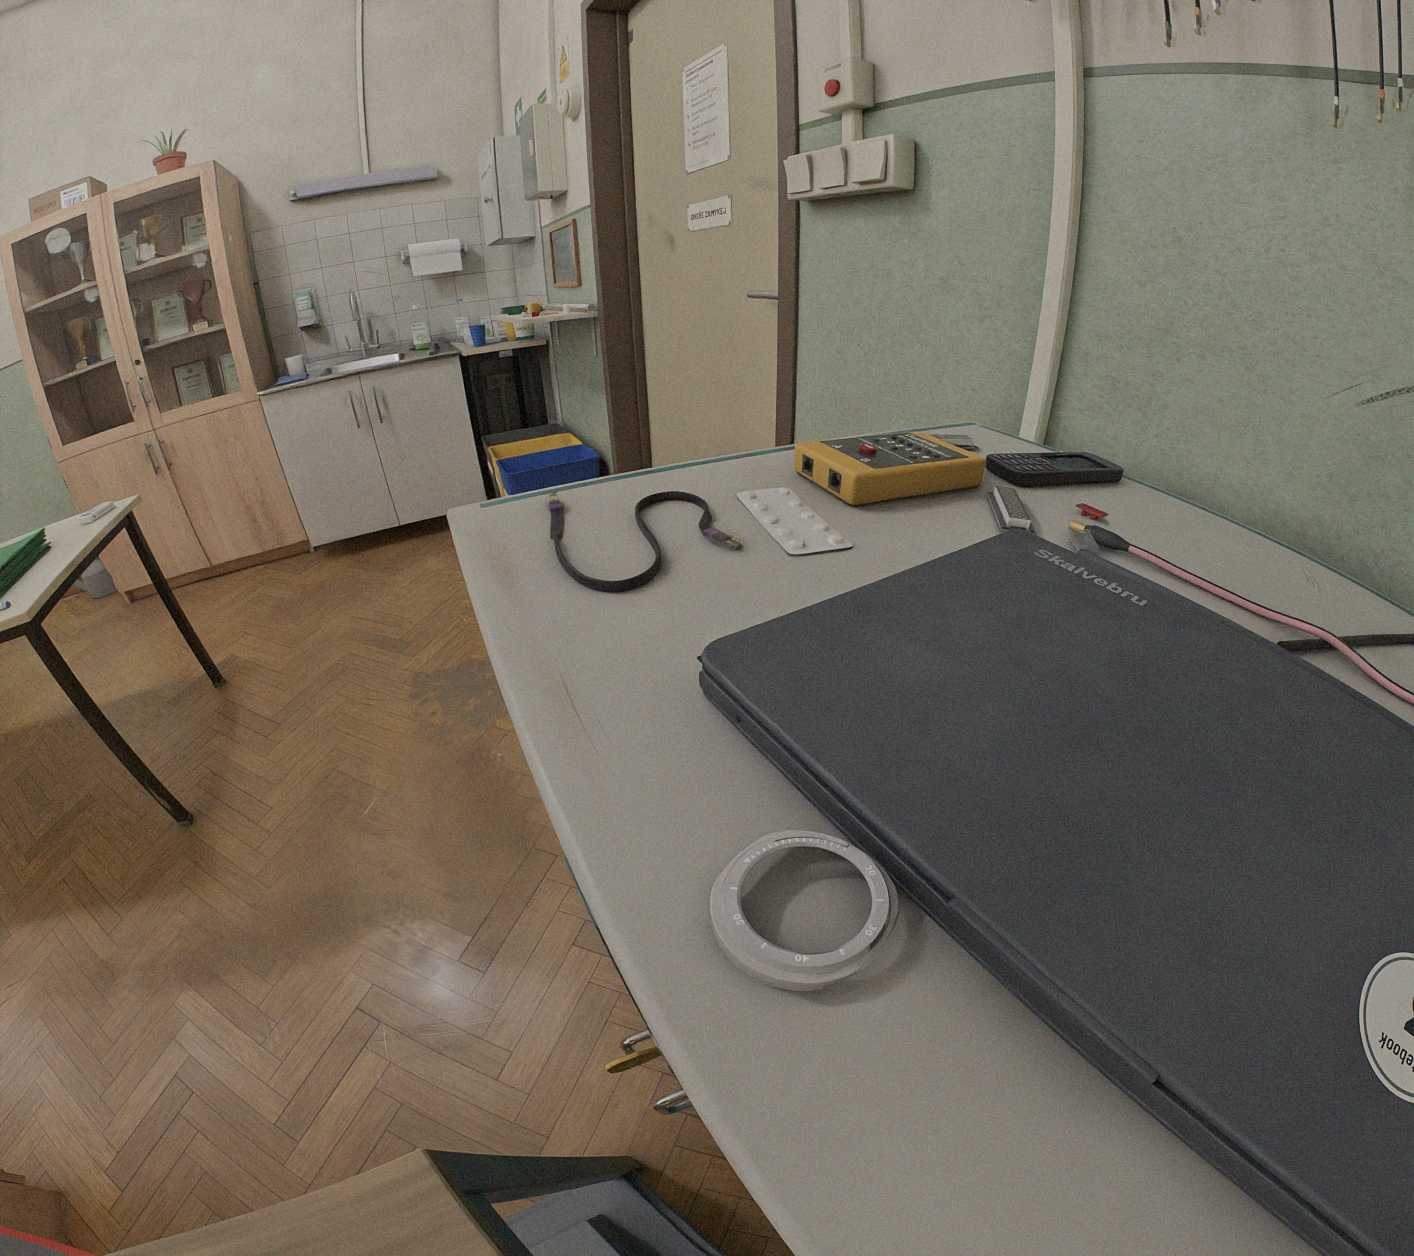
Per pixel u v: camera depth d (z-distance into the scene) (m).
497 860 1.077
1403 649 0.207
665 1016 0.116
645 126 1.226
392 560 2.268
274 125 1.592
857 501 0.371
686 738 0.201
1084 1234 0.052
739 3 0.746
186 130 1.393
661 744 0.199
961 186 0.508
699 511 0.374
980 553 0.273
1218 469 0.392
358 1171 0.492
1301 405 0.307
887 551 0.321
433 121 1.909
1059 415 0.525
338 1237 0.107
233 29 1.190
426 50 1.678
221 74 1.310
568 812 0.173
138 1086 0.491
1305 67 0.160
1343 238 0.218
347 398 1.975
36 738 1.234
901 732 0.172
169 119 1.316
